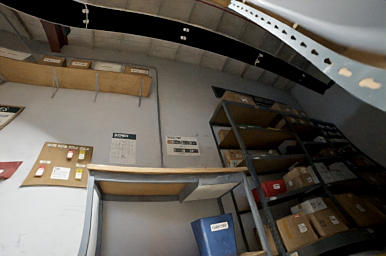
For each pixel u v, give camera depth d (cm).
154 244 118.5
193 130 227.3
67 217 107.8
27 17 230.9
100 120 186.6
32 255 91.5
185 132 220.0
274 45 358.3
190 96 279.0
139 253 109.5
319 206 145.6
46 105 169.3
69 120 169.5
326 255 121.2
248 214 165.0
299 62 406.2
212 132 233.7
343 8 6.2
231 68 398.1
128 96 230.5
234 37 334.2
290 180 181.1
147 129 202.5
